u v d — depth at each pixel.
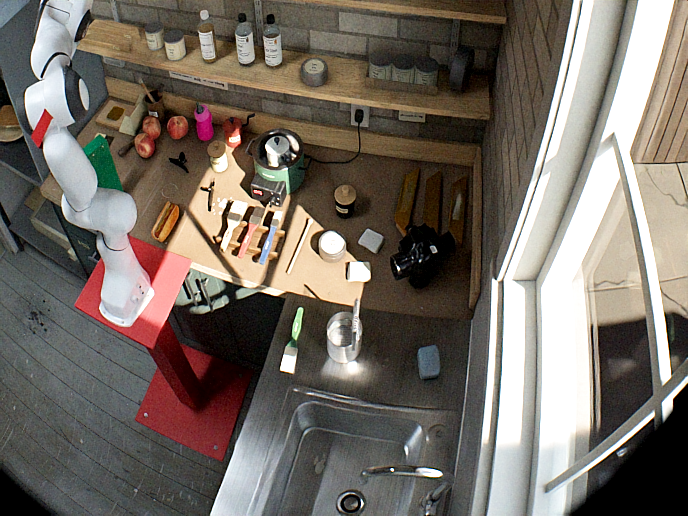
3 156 1.790
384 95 1.534
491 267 1.001
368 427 1.031
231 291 1.552
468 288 1.305
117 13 1.972
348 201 1.552
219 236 1.546
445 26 1.569
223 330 1.714
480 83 1.542
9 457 1.189
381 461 0.985
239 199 1.686
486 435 0.650
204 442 1.557
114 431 1.530
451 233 1.480
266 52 1.657
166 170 1.802
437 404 0.991
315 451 1.031
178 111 2.070
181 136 1.931
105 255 1.193
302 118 1.900
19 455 1.227
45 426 1.434
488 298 1.038
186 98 2.025
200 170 1.806
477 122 1.679
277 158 1.680
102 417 1.579
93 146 1.536
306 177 1.767
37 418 1.455
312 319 1.267
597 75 0.693
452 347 1.135
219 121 2.014
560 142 0.764
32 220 2.215
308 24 1.719
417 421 0.956
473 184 1.651
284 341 1.207
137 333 1.189
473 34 1.550
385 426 1.008
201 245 1.511
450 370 1.073
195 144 1.926
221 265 1.446
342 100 1.548
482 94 1.495
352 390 1.063
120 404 1.664
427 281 1.328
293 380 1.099
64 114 1.001
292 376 1.110
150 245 1.479
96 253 1.800
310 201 1.670
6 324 1.872
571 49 0.696
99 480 1.279
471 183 1.668
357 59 1.718
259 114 1.932
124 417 1.608
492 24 1.515
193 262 1.456
